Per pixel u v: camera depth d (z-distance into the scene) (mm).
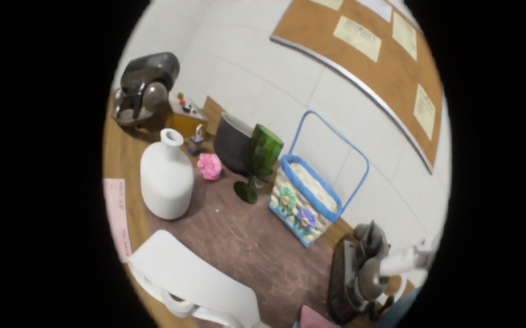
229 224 249
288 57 532
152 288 60
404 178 345
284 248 285
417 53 242
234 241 224
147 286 57
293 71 525
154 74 185
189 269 103
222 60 695
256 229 285
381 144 392
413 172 323
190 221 190
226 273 164
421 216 286
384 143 387
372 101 402
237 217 278
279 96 551
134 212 105
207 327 81
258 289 172
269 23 569
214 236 204
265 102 576
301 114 516
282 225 353
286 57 536
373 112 402
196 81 805
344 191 453
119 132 138
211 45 755
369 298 131
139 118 170
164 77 209
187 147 344
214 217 236
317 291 218
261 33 588
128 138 164
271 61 565
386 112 378
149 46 531
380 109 389
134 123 165
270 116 567
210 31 780
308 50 479
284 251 277
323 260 316
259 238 269
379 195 395
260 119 586
